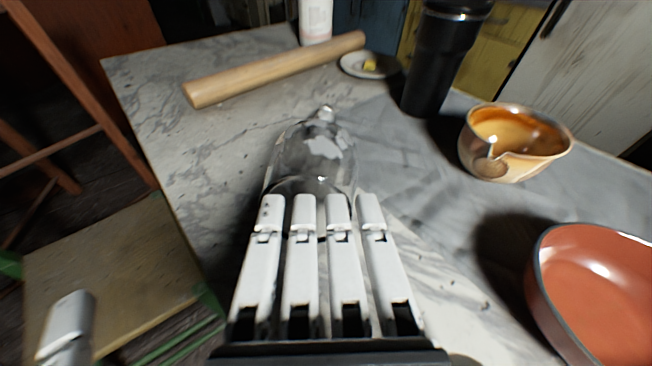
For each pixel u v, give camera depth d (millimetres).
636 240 216
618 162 366
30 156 742
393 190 319
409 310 93
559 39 988
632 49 861
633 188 331
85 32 1297
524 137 335
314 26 593
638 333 207
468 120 300
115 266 629
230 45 650
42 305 557
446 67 355
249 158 355
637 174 350
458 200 310
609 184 335
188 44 648
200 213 289
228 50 627
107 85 1486
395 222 286
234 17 3080
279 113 436
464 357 147
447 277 244
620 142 991
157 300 568
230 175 331
